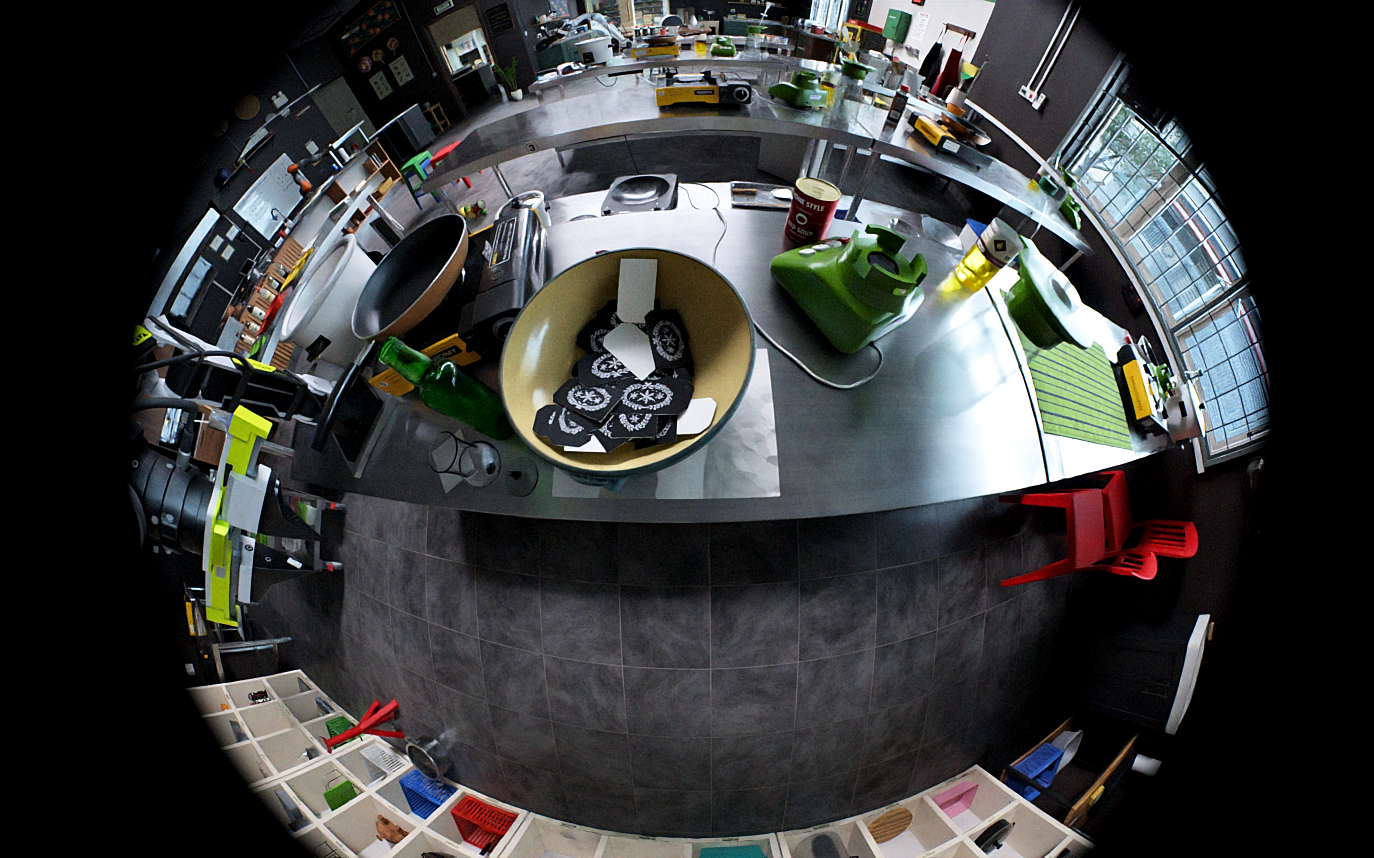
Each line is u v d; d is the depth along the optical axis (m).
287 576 0.092
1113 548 0.602
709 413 0.337
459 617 1.003
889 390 0.415
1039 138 0.728
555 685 0.939
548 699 0.916
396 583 1.024
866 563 1.073
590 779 0.791
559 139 0.734
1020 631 0.898
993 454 0.384
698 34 0.995
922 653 0.939
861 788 0.734
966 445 0.389
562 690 0.933
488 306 0.353
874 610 1.015
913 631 0.974
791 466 0.386
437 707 0.842
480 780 0.719
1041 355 0.441
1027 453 0.382
